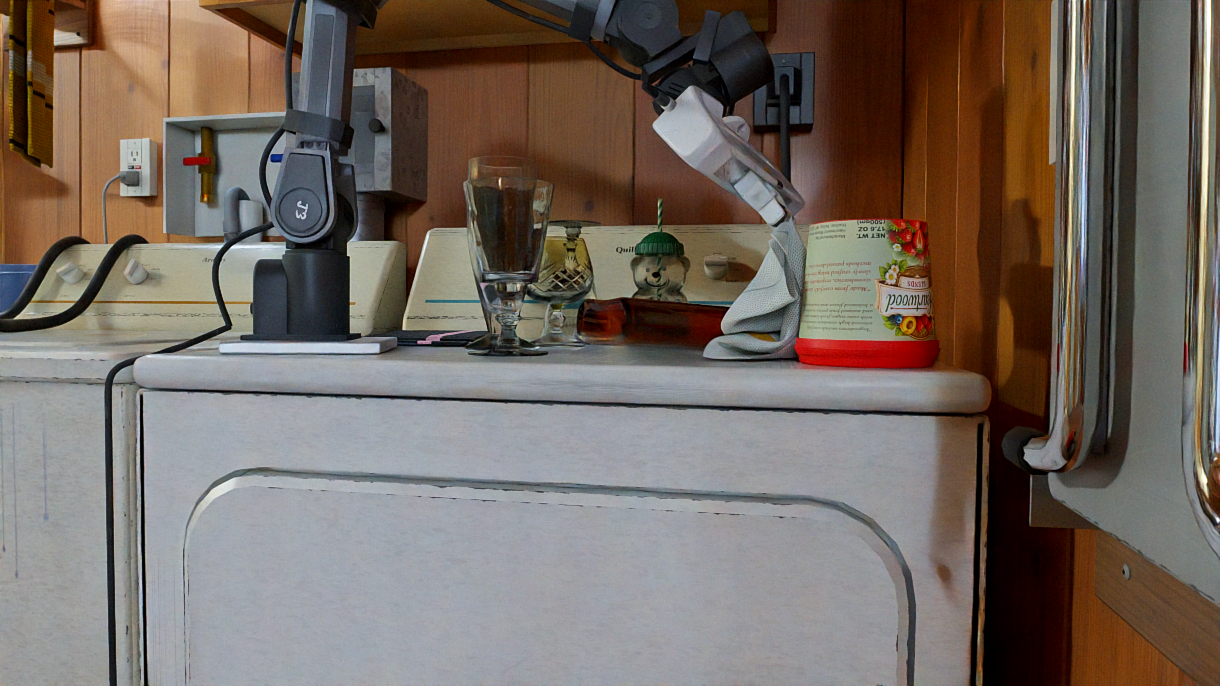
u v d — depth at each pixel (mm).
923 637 599
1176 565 320
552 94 1503
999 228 795
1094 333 366
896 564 595
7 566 800
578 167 1497
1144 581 430
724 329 717
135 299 1358
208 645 704
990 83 832
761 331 731
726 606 615
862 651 596
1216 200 250
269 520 689
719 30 793
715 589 616
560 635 641
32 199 1735
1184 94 319
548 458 652
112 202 1695
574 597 638
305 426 693
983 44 861
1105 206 366
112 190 1694
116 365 731
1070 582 593
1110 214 387
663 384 624
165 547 724
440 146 1548
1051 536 634
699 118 684
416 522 663
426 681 665
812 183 1416
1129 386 366
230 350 740
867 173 1398
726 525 614
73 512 783
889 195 1392
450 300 1245
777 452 617
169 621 725
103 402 773
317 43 787
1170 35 330
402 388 668
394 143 1415
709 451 627
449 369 660
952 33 1013
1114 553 469
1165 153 335
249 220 1558
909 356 623
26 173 1736
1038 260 676
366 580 673
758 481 620
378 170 1407
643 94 1470
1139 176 359
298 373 685
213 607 702
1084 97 364
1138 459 356
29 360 781
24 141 1411
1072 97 368
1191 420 257
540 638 645
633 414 638
